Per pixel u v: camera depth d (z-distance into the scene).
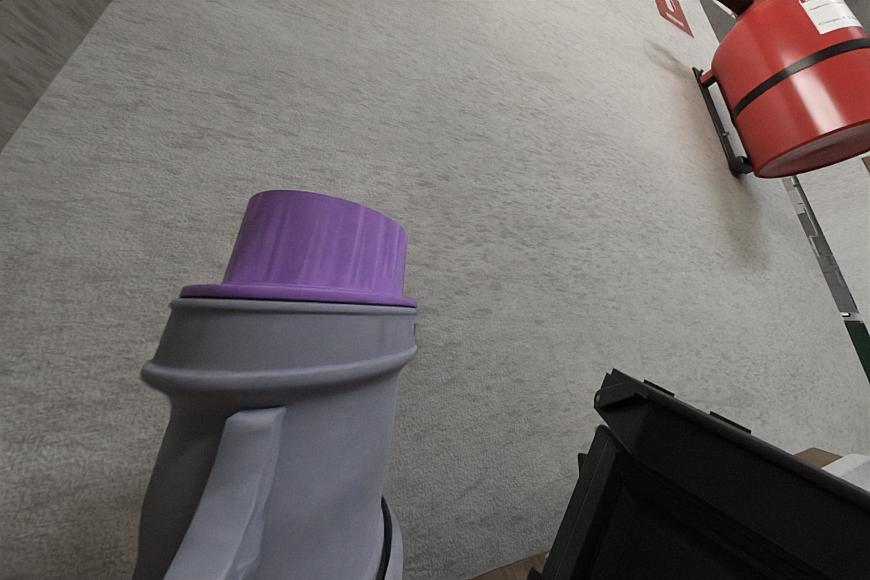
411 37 0.233
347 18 0.213
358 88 0.196
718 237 0.332
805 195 1.031
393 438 0.138
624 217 0.270
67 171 0.122
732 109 0.403
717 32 0.821
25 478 0.092
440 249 0.181
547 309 0.199
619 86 0.354
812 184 0.968
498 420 0.160
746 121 0.376
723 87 0.417
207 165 0.144
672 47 0.484
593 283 0.225
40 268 0.109
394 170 0.186
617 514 0.051
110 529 0.096
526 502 0.152
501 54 0.276
